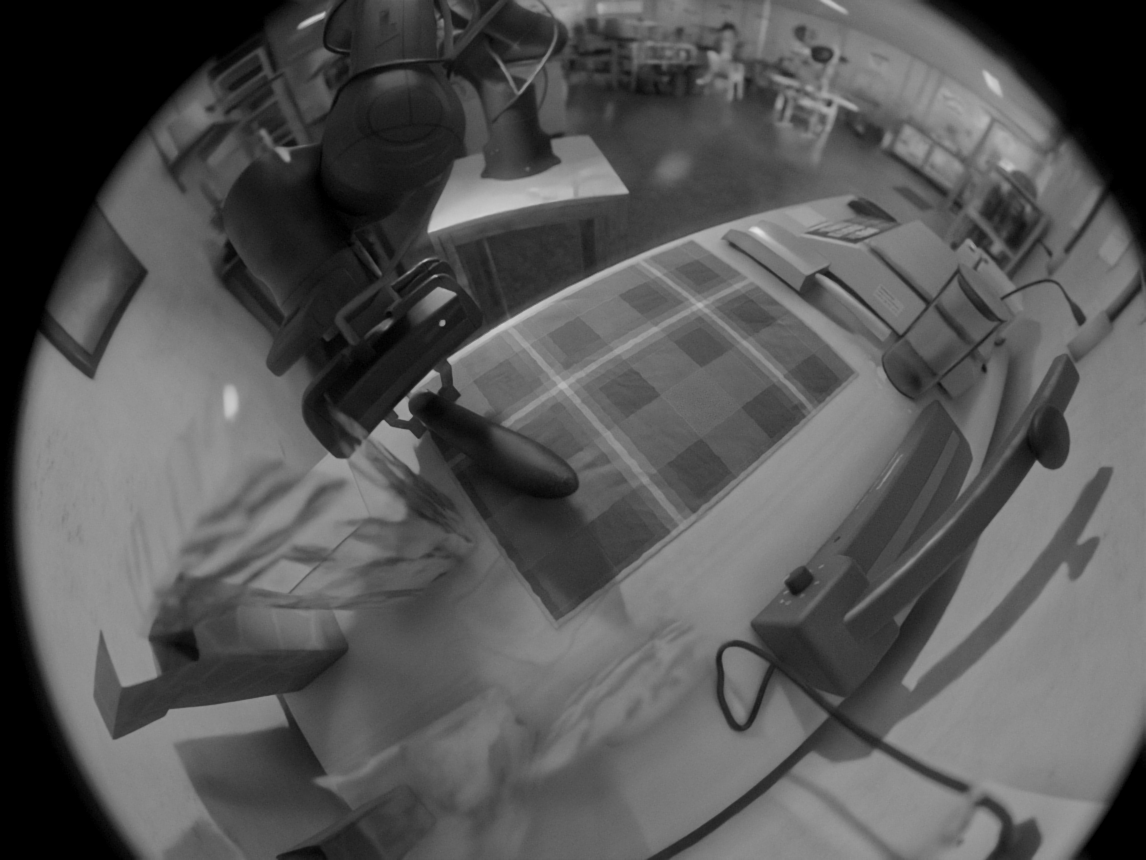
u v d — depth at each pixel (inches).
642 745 10.89
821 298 16.89
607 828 9.82
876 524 10.57
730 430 14.22
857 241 14.48
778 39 108.06
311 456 31.91
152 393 9.48
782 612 10.01
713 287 16.73
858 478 13.64
